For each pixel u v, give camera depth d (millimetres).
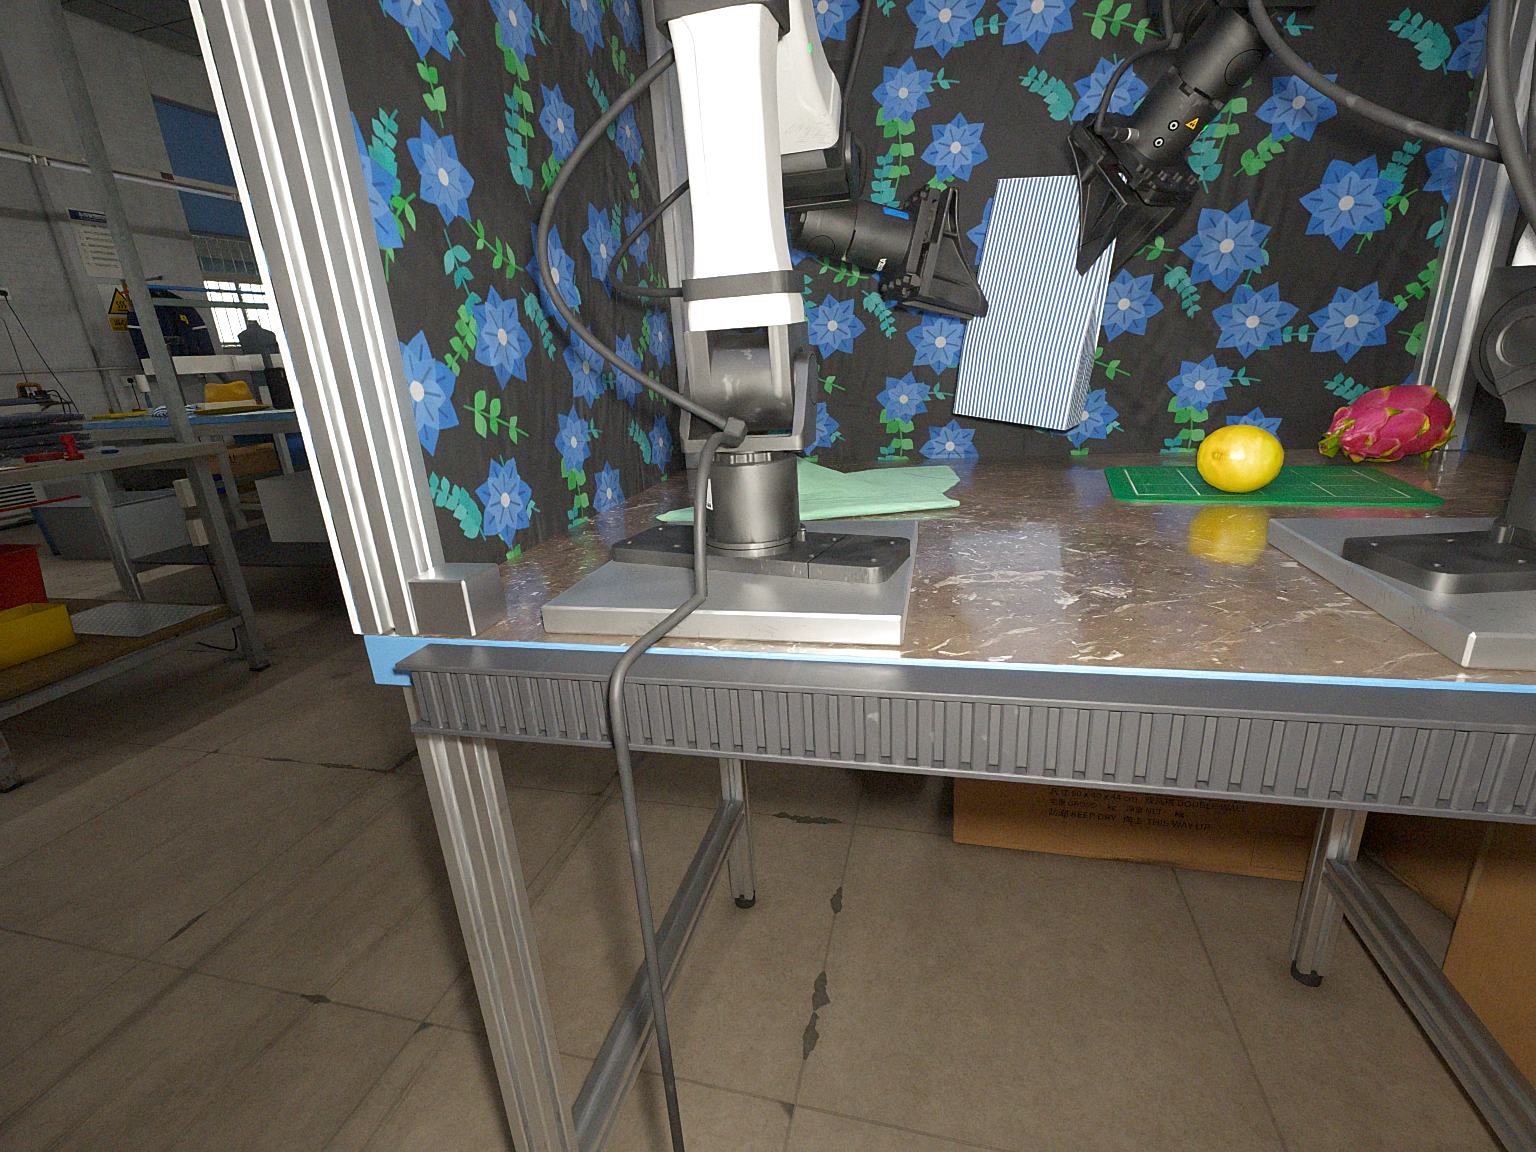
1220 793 307
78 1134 910
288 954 1173
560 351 660
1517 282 360
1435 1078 869
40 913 1305
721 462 450
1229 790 308
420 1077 954
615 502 775
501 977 525
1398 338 778
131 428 2647
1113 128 596
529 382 611
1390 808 292
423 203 485
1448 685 300
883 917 1167
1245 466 601
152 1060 1004
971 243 849
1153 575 449
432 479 497
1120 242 687
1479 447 738
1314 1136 816
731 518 447
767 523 447
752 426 461
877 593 398
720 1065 943
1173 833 1211
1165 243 802
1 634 1878
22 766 1830
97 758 1845
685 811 1472
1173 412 854
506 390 580
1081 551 507
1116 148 619
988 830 1301
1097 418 876
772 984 1058
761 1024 996
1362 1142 807
